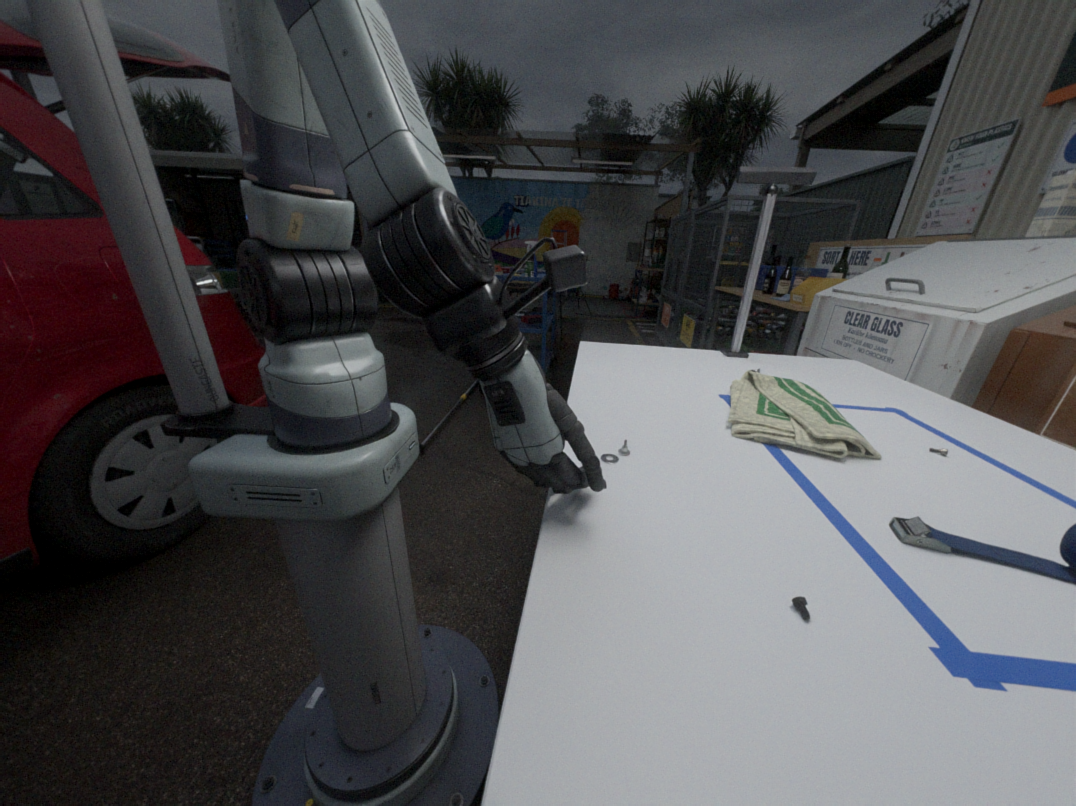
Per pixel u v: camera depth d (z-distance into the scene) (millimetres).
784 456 503
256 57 322
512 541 1409
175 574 1202
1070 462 529
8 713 842
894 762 197
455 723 804
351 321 467
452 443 2090
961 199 2282
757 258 938
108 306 1051
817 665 242
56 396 948
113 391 1125
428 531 1437
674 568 312
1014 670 246
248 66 325
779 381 691
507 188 8872
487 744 792
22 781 741
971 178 2231
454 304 285
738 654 246
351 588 555
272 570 1234
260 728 837
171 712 857
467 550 1356
